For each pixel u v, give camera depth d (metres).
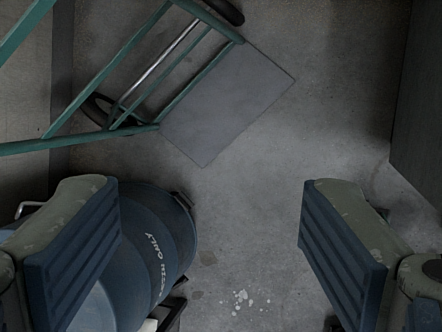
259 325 1.521
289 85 1.381
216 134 1.445
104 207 0.111
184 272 1.418
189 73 1.438
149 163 1.508
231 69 1.406
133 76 1.474
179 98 1.417
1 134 1.207
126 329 0.930
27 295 0.088
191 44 1.067
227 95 1.420
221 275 1.520
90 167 1.550
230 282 1.517
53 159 1.464
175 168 1.494
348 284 0.093
